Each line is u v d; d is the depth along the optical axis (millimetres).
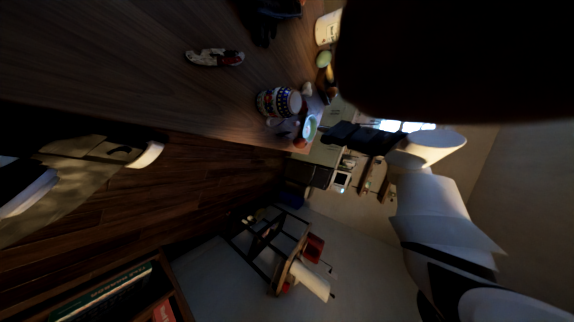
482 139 1404
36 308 506
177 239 940
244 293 845
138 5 118
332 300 903
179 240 956
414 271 125
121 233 664
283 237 1453
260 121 311
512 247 963
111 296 612
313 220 1957
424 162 208
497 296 81
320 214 2204
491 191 1221
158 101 149
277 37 273
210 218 1145
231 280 908
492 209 1164
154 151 544
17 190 154
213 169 1011
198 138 840
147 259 756
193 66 167
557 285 741
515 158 1136
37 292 506
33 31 87
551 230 826
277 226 1411
